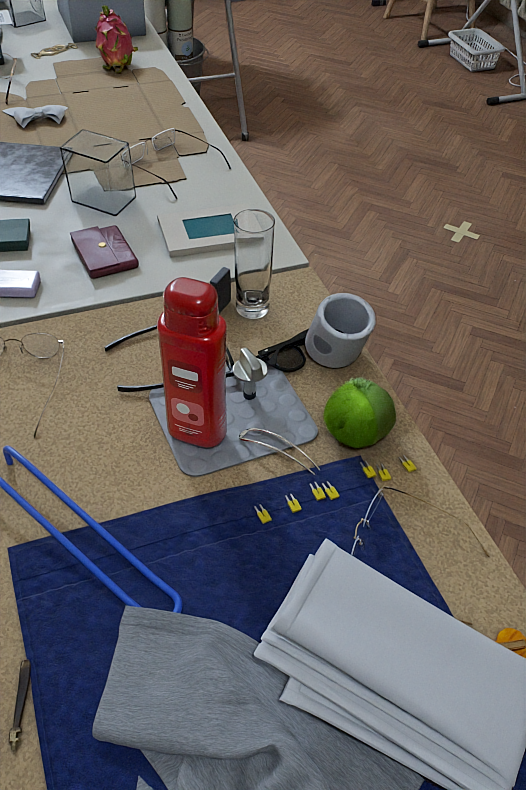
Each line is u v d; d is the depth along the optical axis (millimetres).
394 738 632
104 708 675
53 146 1355
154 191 1287
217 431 875
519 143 3000
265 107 3147
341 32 3720
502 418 1979
